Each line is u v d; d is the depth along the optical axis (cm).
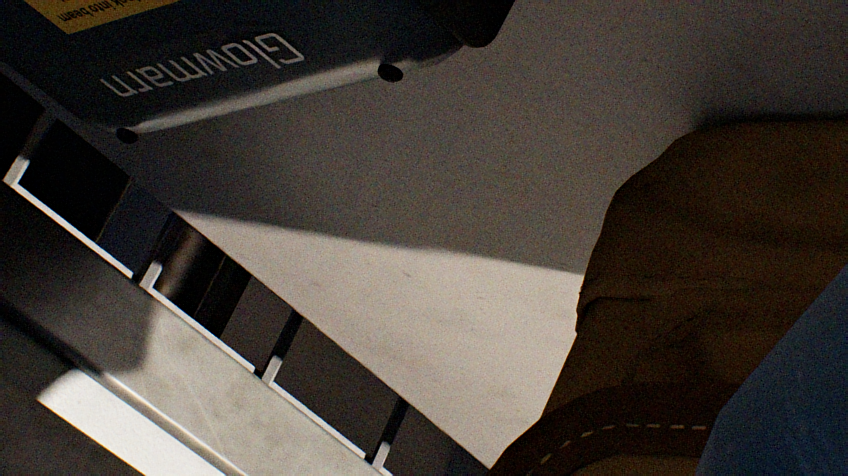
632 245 37.7
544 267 46.4
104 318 48.4
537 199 43.8
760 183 36.8
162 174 48.6
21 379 47.1
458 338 51.0
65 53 36.0
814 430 7.5
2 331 46.9
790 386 7.6
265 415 51.8
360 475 54.1
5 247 46.6
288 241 49.5
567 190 43.1
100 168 250.7
